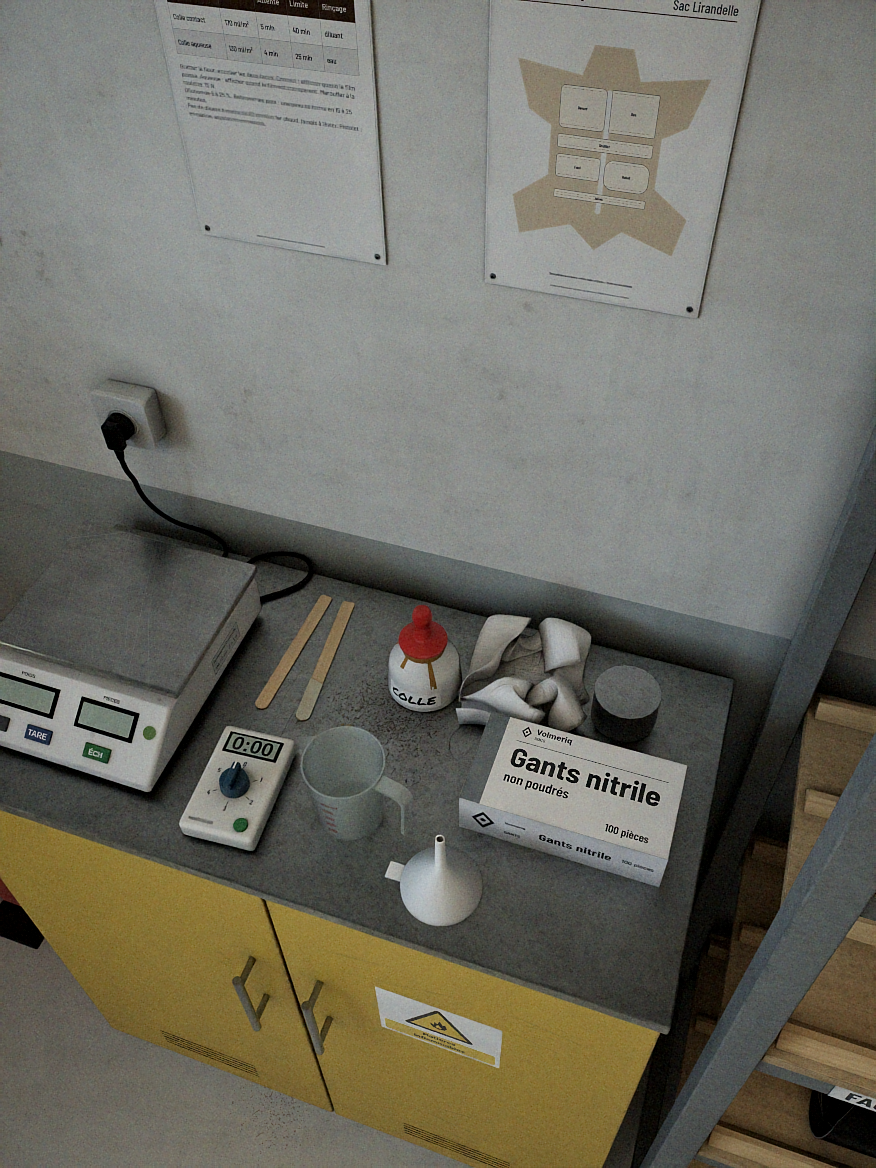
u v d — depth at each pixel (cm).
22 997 200.5
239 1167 179.8
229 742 120.0
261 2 89.1
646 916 108.0
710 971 173.6
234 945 128.3
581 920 107.8
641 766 112.9
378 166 96.7
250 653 132.9
